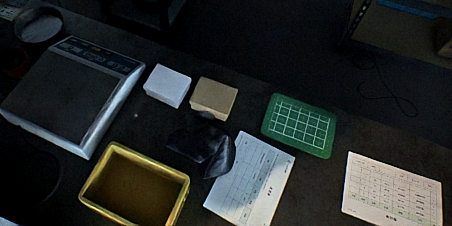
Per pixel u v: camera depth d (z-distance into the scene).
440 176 0.841
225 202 0.816
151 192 0.823
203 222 0.793
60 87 0.902
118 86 0.914
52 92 0.894
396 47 2.030
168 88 0.941
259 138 0.905
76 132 0.830
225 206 0.811
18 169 0.871
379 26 2.123
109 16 2.326
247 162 0.869
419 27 2.112
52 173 0.864
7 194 0.837
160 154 0.886
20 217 0.807
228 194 0.826
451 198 0.812
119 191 0.825
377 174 0.846
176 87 0.942
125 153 0.836
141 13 2.255
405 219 0.788
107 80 0.911
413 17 2.158
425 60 1.974
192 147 0.887
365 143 0.892
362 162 0.863
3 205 0.823
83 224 0.796
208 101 0.916
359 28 2.117
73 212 0.811
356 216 0.793
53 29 1.116
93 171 0.791
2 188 0.846
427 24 2.124
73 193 0.836
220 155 0.855
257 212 0.802
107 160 0.831
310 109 0.946
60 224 0.797
